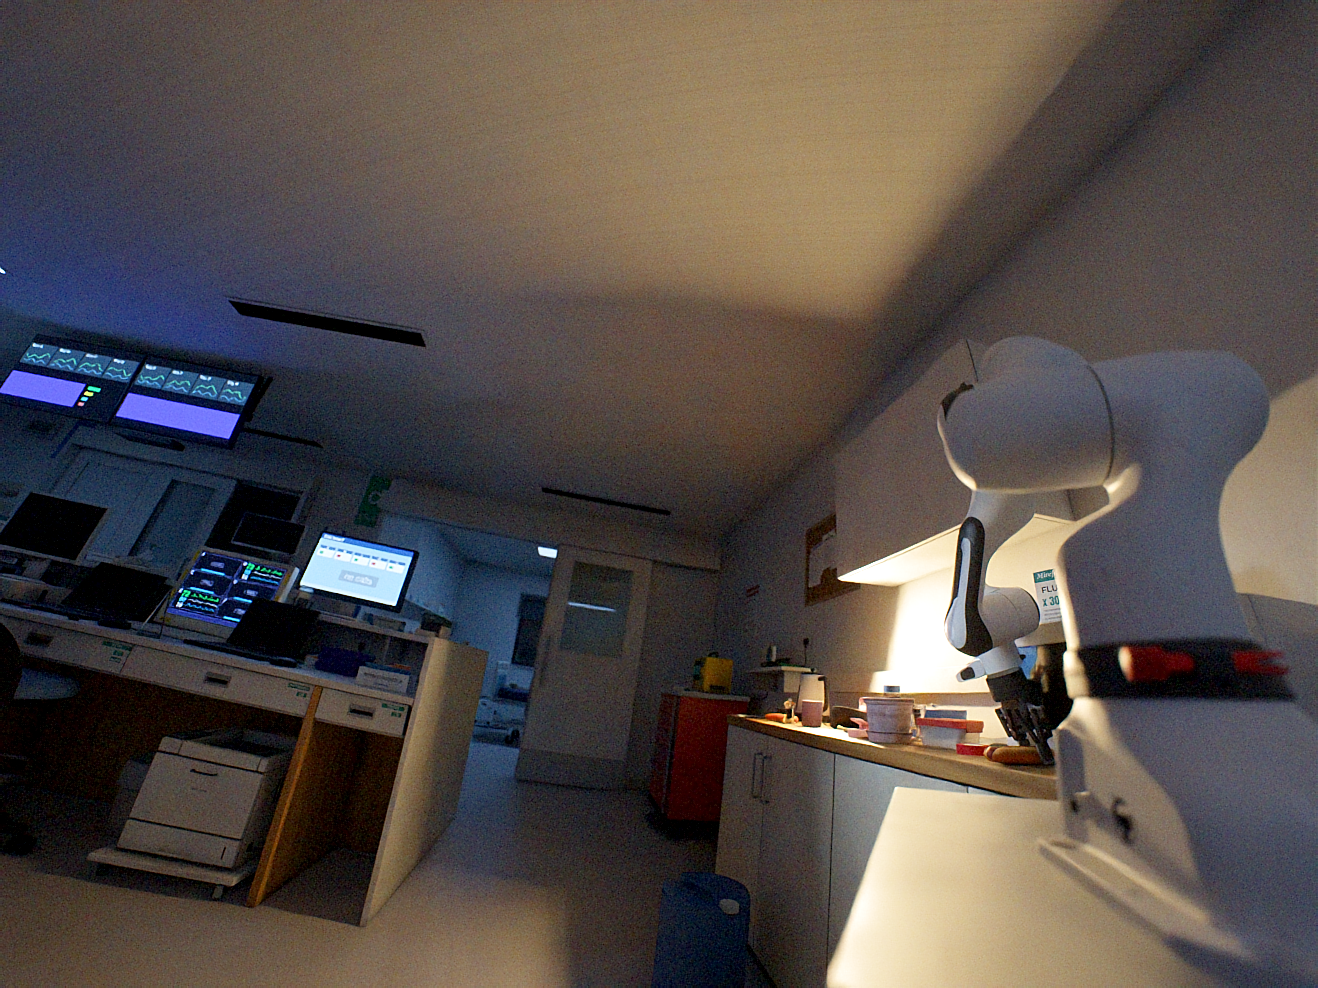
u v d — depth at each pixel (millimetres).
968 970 133
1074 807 233
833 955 923
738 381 2523
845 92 1160
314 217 1703
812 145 1319
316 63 1172
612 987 1172
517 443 3486
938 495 1351
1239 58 812
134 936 966
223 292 2151
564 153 1432
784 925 1154
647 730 4050
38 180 1544
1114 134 1103
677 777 2705
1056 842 244
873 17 984
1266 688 190
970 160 1266
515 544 6281
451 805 2263
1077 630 283
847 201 1478
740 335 2193
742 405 2725
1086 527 298
